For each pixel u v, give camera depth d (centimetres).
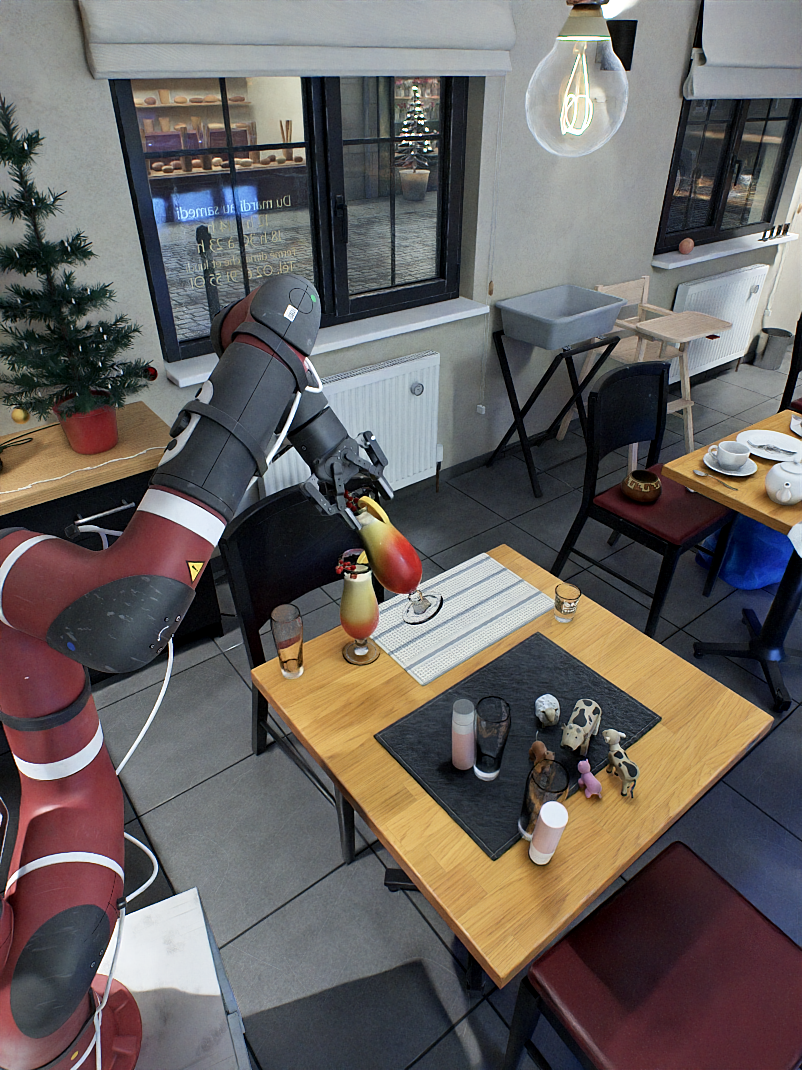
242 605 163.2
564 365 358.7
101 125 185.6
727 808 190.5
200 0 180.5
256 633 169.0
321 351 250.2
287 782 197.8
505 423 350.8
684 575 278.7
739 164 370.4
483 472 349.4
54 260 166.1
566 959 115.6
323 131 229.6
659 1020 107.8
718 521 237.1
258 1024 146.9
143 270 209.9
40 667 76.8
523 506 322.4
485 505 323.1
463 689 128.0
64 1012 76.0
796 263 463.3
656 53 297.5
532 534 303.2
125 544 66.3
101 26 167.9
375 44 213.5
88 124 183.7
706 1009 109.3
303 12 196.6
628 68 272.6
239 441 70.7
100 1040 91.4
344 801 160.9
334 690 128.4
